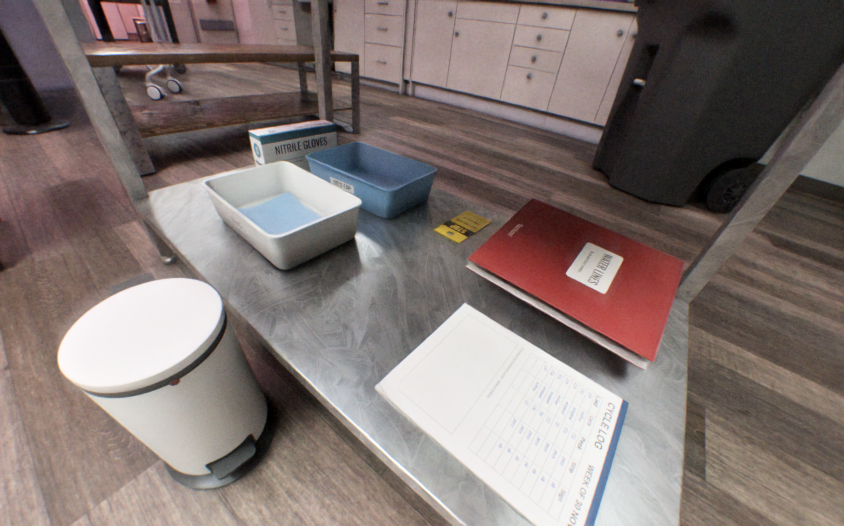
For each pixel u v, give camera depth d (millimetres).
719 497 498
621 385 436
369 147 909
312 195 724
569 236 592
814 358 782
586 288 499
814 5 984
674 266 533
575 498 311
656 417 400
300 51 1569
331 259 602
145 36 5842
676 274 519
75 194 1073
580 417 385
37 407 501
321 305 504
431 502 317
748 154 1334
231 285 518
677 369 467
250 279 535
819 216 1730
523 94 2557
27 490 410
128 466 453
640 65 1491
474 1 2448
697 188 1577
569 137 2516
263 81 3241
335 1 3209
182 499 431
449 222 756
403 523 441
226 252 586
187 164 1365
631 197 1586
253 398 474
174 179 1236
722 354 766
